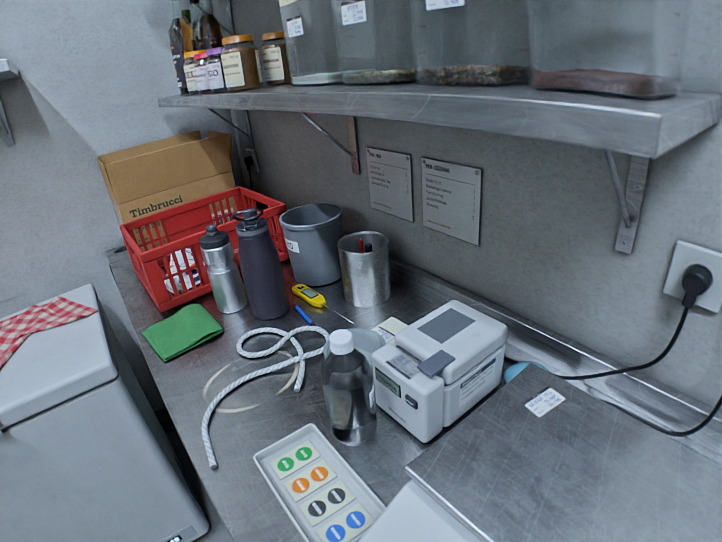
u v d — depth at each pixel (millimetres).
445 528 386
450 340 597
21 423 794
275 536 474
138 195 1145
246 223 811
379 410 656
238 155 1602
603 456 409
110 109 1248
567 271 637
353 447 594
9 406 762
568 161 569
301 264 999
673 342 495
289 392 708
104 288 1432
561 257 637
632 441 418
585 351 641
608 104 268
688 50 385
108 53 1177
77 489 924
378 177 937
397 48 747
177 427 646
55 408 841
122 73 1230
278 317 919
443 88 420
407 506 419
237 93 741
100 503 980
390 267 999
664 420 548
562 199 600
